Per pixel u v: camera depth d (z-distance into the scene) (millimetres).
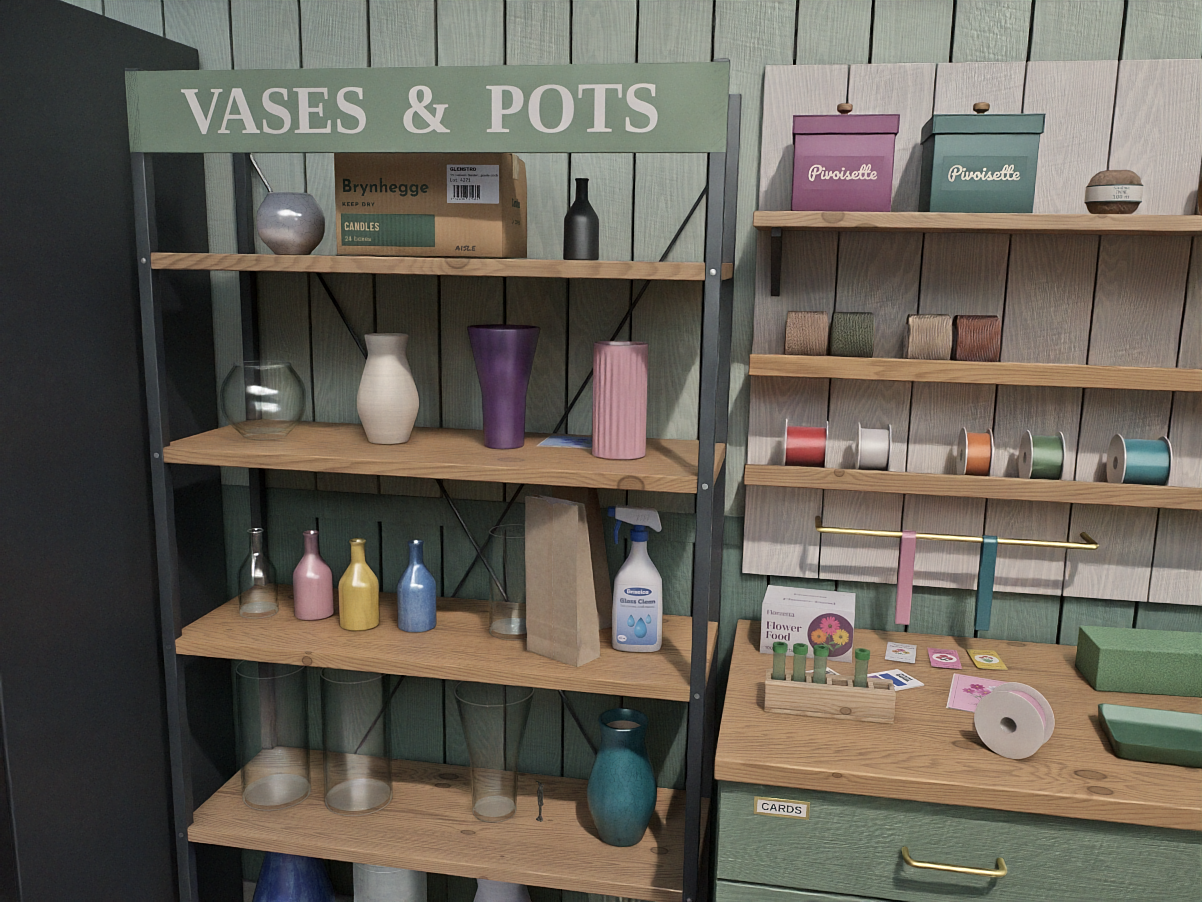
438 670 1804
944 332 1765
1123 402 1838
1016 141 1620
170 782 2084
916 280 1865
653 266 1608
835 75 1826
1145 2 1736
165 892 2086
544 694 2174
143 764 1991
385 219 1763
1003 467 1897
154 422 1815
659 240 1956
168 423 1836
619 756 1889
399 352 1872
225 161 2086
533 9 1922
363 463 1759
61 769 1761
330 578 2014
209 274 2127
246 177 2051
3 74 1553
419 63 1979
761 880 1525
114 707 1894
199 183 2074
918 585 1966
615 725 1960
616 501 2067
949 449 1909
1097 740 1557
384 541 2177
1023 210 1636
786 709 1626
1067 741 1552
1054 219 1598
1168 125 1745
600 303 2000
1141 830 1407
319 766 2210
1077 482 1763
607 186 1957
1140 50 1750
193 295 2074
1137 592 1894
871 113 1827
